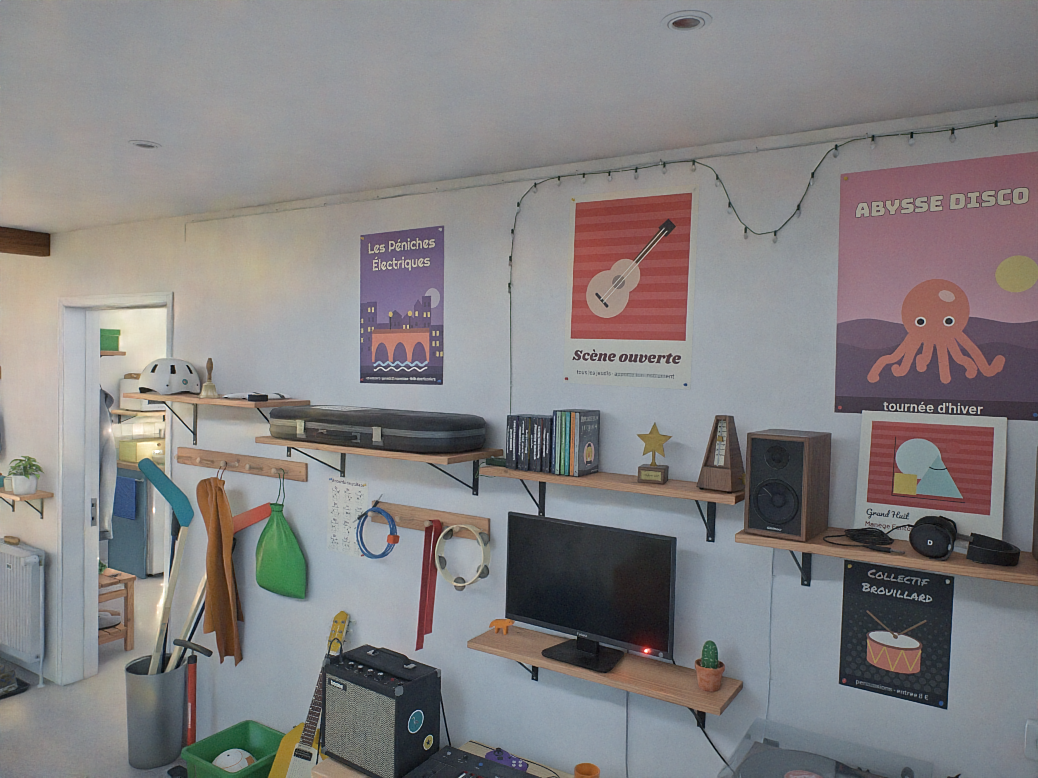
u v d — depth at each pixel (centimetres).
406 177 263.5
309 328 303.3
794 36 144.7
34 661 407.7
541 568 231.7
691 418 219.9
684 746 222.5
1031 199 175.7
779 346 206.4
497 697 257.5
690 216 219.0
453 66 163.5
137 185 286.1
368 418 242.4
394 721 235.1
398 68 165.3
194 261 342.0
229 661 332.9
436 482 270.2
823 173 199.8
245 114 199.2
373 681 241.2
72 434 407.4
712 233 215.8
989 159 180.0
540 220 245.8
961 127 183.0
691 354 219.5
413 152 231.7
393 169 252.9
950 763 186.2
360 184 275.7
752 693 211.7
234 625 321.7
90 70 170.8
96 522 419.9
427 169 251.8
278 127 209.8
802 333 203.2
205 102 190.5
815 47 149.4
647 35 145.8
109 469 437.8
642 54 154.8
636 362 228.6
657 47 151.2
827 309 199.8
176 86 179.7
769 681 208.6
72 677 412.2
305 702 307.7
